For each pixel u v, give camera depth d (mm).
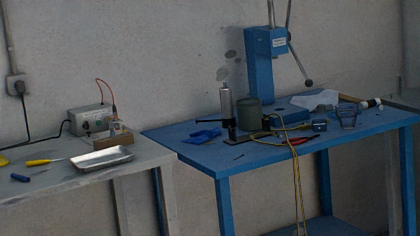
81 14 3121
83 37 3143
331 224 3694
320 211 3857
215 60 3432
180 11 3312
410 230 3255
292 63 3615
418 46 3792
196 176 3502
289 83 3629
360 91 3824
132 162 2694
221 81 3466
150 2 3243
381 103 3405
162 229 3400
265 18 3504
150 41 3277
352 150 3873
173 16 3302
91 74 3188
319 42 3660
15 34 3019
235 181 3600
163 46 3308
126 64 3248
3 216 3138
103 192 3314
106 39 3188
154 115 3351
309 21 3613
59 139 3058
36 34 3056
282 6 3532
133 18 3223
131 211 3390
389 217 3569
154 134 3267
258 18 3488
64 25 3099
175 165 3444
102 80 3002
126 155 2754
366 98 3849
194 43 3370
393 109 3231
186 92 3399
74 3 3100
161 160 2716
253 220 3687
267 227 3732
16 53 3035
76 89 3172
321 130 3046
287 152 2875
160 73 3326
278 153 2866
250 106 3125
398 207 3540
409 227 3250
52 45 3093
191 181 3496
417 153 3973
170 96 3368
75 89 3170
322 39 3665
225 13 3409
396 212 3541
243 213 3654
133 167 2673
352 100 3370
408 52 3864
